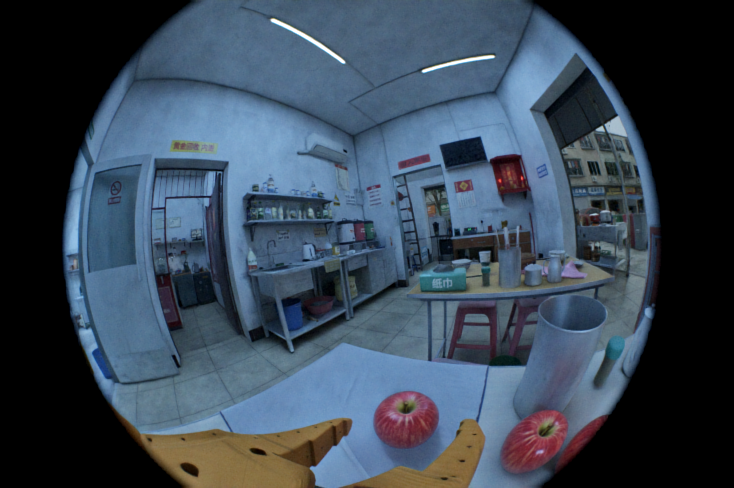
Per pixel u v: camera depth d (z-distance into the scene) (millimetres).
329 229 2916
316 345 1654
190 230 3297
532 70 783
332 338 1786
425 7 610
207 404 629
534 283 497
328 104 2465
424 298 763
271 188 1991
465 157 2388
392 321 2033
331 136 3094
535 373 110
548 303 150
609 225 915
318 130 2819
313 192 2560
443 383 236
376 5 661
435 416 130
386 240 3179
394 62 1617
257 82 1547
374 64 1657
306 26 873
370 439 150
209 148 1385
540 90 891
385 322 2035
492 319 942
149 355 608
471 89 1989
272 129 2073
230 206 1659
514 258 546
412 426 119
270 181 1981
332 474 89
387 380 276
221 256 1799
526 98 1237
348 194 3385
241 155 1736
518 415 108
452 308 2053
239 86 1477
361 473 92
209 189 2970
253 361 1314
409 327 1814
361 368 322
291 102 2208
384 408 150
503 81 1494
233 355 1366
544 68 569
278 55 1208
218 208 1784
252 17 487
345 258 2227
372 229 3416
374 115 2953
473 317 1687
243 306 1691
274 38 919
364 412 204
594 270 346
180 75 684
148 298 759
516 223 2164
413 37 1131
